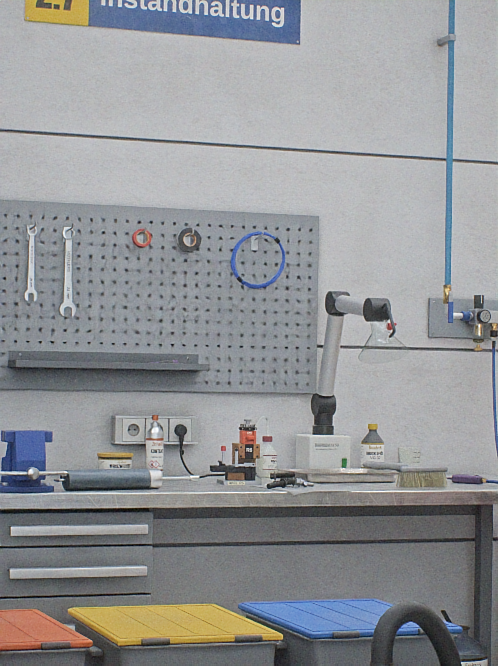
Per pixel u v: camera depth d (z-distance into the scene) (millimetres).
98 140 5240
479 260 5677
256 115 5418
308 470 5216
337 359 5311
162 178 5308
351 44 5534
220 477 5194
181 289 5305
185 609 3281
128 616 3174
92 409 5219
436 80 5635
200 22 5357
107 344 5221
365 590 5516
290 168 5454
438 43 5629
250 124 5410
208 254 5337
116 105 5262
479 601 5534
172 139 5321
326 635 3023
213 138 5367
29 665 2847
